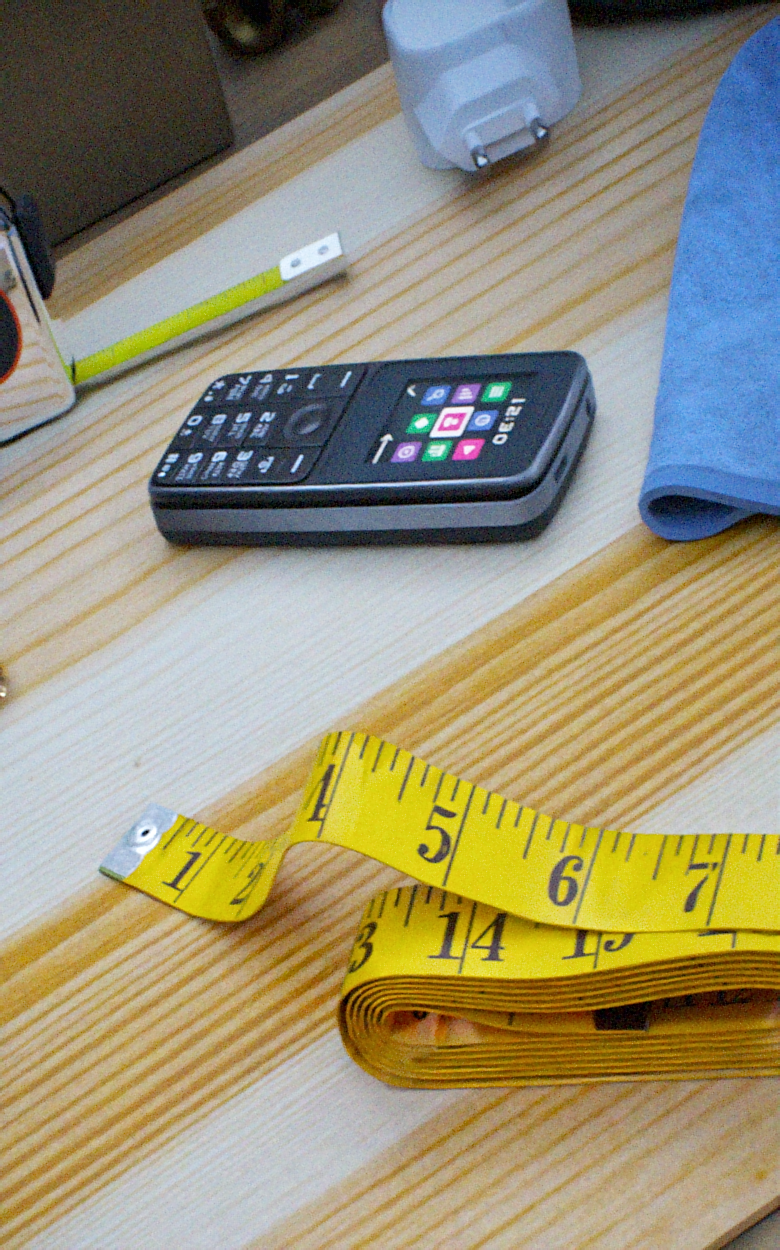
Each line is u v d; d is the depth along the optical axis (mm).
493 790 415
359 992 356
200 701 472
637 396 496
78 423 589
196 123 690
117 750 471
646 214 556
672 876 344
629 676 425
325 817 362
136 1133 383
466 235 585
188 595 505
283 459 501
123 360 593
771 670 410
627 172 577
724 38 614
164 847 437
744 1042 338
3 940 437
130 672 491
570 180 586
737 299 498
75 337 629
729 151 525
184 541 517
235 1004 398
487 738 427
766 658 414
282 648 476
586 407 486
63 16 660
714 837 345
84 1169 382
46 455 582
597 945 342
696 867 342
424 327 556
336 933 402
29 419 589
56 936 432
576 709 423
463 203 599
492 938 351
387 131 652
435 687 445
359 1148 362
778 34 533
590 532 464
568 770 411
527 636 446
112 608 514
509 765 419
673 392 468
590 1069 351
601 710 420
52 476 572
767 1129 334
